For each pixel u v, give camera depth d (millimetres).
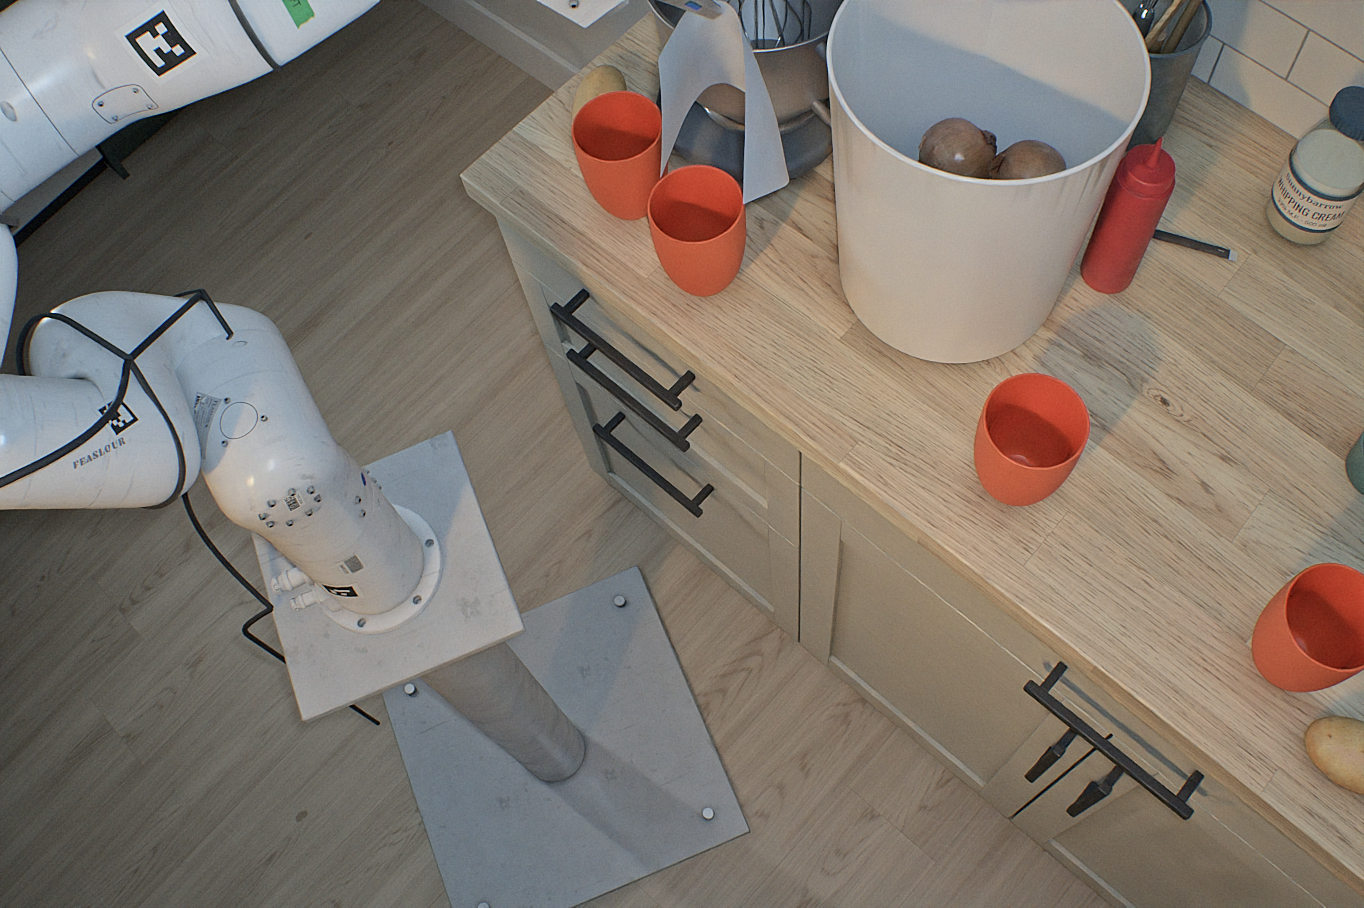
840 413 1112
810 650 1831
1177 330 1116
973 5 998
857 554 1346
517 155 1270
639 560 2043
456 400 2201
